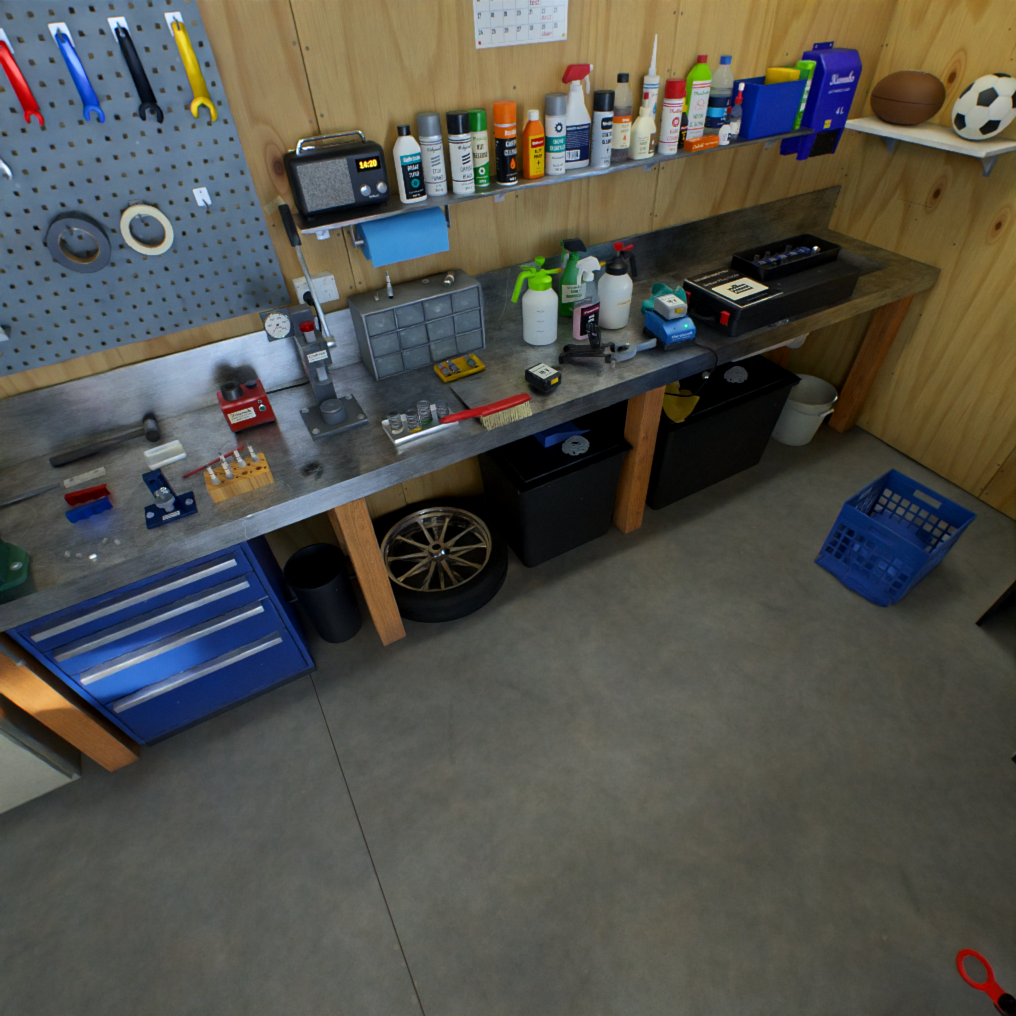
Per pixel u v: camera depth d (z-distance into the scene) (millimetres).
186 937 1496
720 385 2415
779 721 1867
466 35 1531
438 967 1438
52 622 1393
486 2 1505
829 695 1925
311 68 1412
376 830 1673
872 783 1718
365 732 1887
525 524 2154
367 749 1846
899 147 2319
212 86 1341
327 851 1636
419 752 1834
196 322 1622
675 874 1568
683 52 1855
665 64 1850
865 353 2663
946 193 2234
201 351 1673
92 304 1472
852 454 2817
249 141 1442
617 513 2467
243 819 1704
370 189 1541
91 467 1583
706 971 1414
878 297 2234
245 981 1427
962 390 2452
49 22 1138
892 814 1654
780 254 2221
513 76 1651
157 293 1530
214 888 1576
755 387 2396
